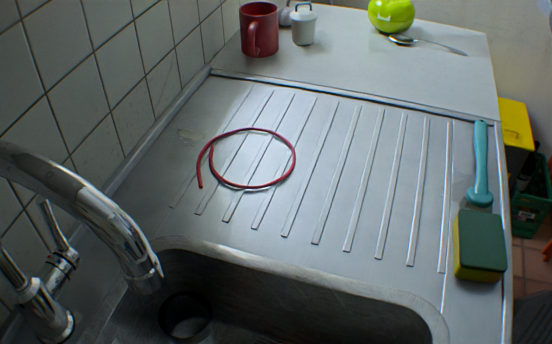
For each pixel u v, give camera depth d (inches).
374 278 20.79
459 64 35.20
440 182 25.40
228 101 31.73
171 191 25.28
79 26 19.80
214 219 23.71
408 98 31.36
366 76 33.55
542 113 62.41
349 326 22.04
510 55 58.39
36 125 18.59
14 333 18.11
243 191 25.08
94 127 23.00
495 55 59.35
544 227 66.01
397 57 35.83
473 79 33.48
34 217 19.57
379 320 20.92
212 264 22.33
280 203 24.48
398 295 19.95
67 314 18.96
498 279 19.83
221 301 24.46
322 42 37.74
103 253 22.05
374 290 20.21
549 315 44.03
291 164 26.50
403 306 19.62
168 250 22.39
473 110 30.33
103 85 22.93
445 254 21.53
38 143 18.97
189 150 27.88
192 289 24.56
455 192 24.78
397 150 27.41
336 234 22.83
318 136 28.65
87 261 21.65
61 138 20.53
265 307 23.35
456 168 26.25
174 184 25.69
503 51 58.42
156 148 28.10
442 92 31.99
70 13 18.90
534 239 64.35
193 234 22.98
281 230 23.10
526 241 64.18
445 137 28.45
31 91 17.78
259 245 22.41
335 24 40.49
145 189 25.43
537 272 59.71
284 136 28.70
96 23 20.99
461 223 21.48
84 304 19.78
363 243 22.35
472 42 38.41
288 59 35.57
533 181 68.85
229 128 29.42
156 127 28.57
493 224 21.33
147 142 27.70
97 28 21.19
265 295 22.58
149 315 22.97
